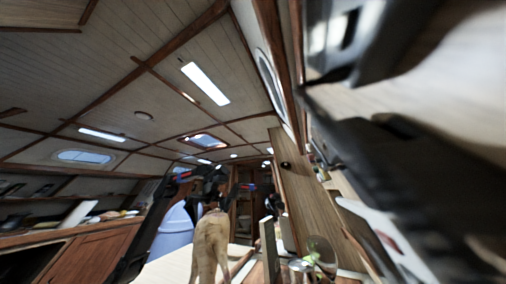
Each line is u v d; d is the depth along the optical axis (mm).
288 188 681
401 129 72
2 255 820
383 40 51
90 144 1284
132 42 484
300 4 123
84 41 484
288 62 205
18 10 291
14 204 1004
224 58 531
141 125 1104
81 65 579
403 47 54
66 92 729
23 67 581
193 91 728
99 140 1287
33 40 481
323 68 98
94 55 535
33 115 888
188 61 537
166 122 1071
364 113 102
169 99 800
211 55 519
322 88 160
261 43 283
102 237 936
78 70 602
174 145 1575
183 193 1668
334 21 67
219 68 576
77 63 569
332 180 339
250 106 842
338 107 140
